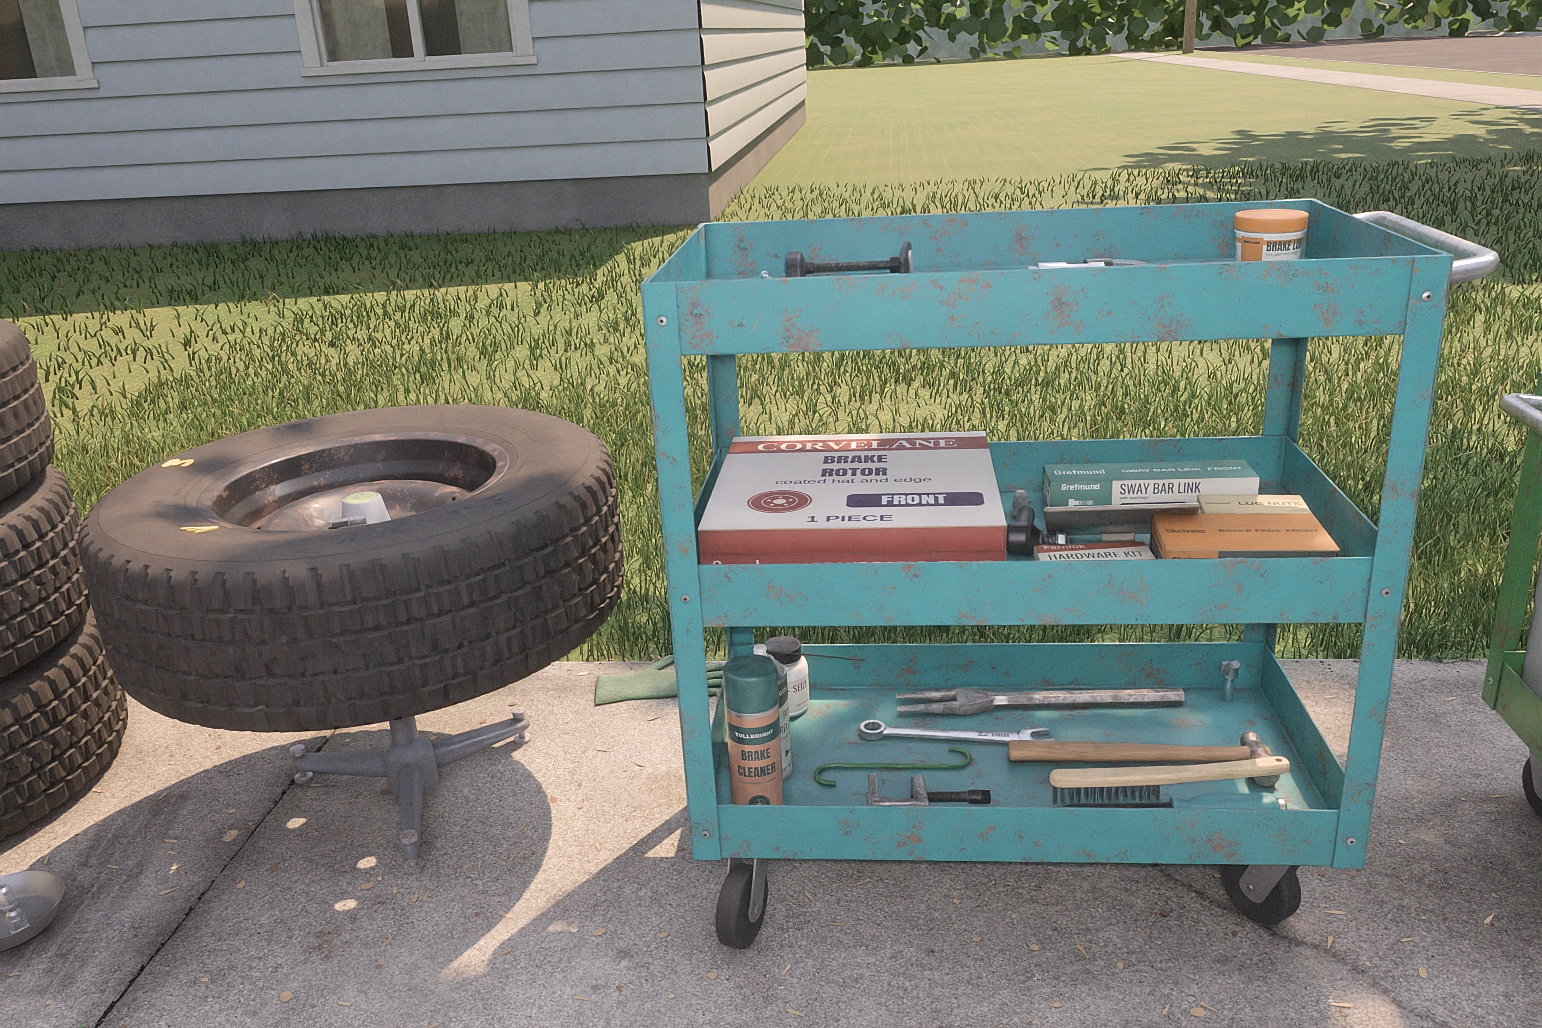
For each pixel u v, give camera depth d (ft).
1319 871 5.276
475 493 5.313
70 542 6.285
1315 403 11.257
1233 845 4.623
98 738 6.410
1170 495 5.208
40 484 6.225
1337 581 4.207
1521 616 5.505
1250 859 4.639
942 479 4.840
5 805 5.877
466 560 4.770
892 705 5.859
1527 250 17.331
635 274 19.111
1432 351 3.891
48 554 6.008
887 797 5.161
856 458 5.131
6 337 5.959
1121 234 5.145
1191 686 5.869
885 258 5.268
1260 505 4.874
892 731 5.590
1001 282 3.943
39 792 6.032
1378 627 4.244
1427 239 4.373
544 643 5.152
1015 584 4.318
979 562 4.301
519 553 4.924
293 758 6.323
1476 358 12.221
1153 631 7.459
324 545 4.699
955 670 5.952
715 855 4.839
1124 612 4.319
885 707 5.846
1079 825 4.652
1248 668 5.811
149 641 4.771
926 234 5.216
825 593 4.396
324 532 4.894
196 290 19.791
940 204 25.103
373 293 19.223
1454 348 12.510
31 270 23.487
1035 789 5.159
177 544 4.788
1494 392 11.333
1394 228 4.659
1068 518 4.762
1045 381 12.554
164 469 5.676
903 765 5.349
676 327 4.081
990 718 5.704
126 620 4.863
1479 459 9.527
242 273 21.606
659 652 7.446
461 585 4.791
